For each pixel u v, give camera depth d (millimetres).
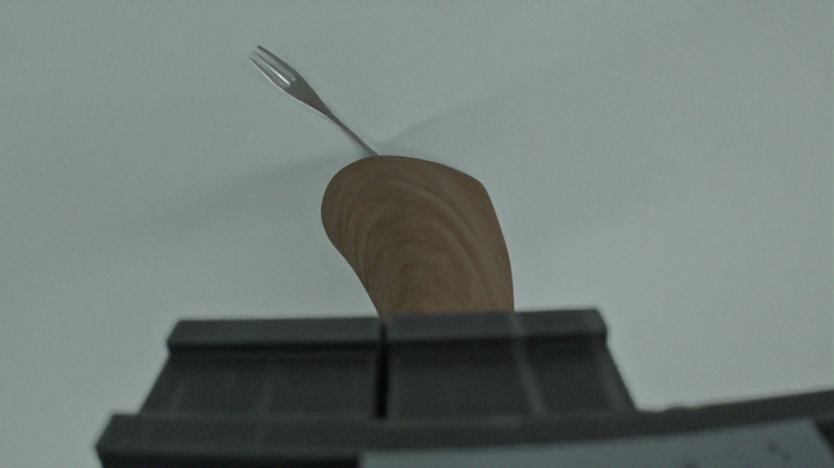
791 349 369
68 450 396
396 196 255
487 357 65
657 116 355
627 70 352
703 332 369
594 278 368
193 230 373
